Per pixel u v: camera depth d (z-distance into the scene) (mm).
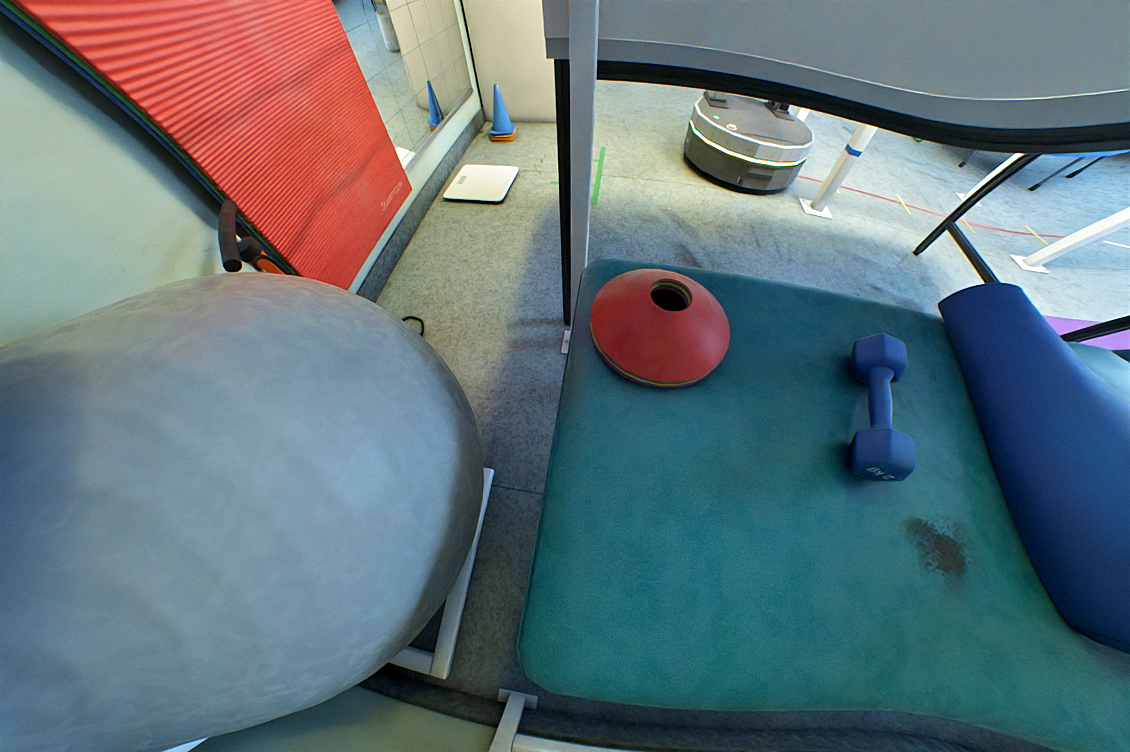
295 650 221
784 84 373
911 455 270
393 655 336
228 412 213
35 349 185
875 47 295
